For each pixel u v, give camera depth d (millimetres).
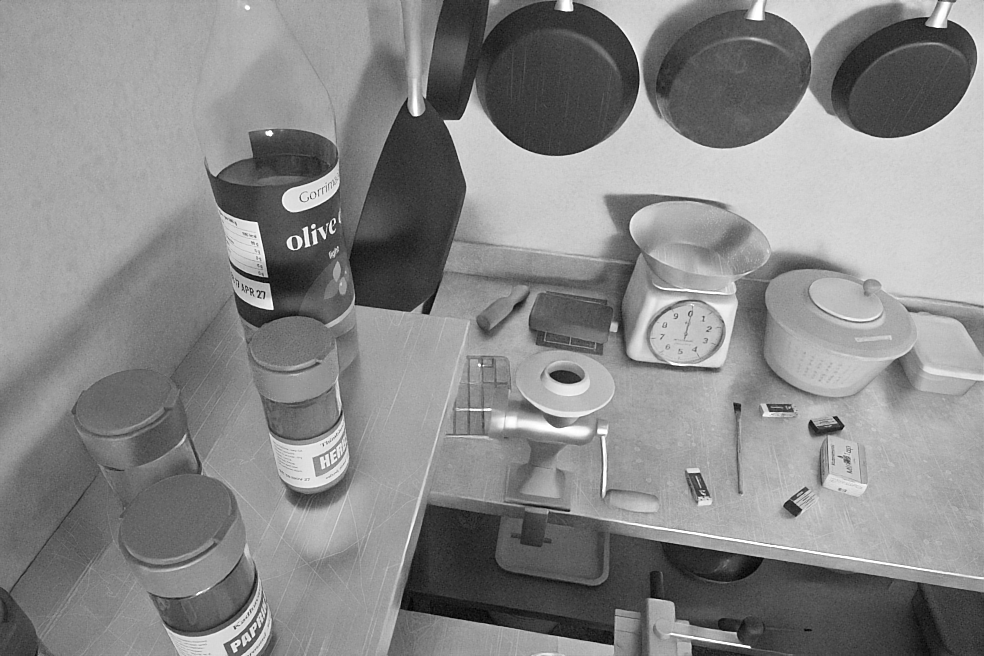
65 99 348
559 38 1039
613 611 1433
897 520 1047
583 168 1307
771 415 1201
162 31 420
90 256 383
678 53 1058
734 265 1241
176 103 445
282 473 399
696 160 1264
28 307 342
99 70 370
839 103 1082
